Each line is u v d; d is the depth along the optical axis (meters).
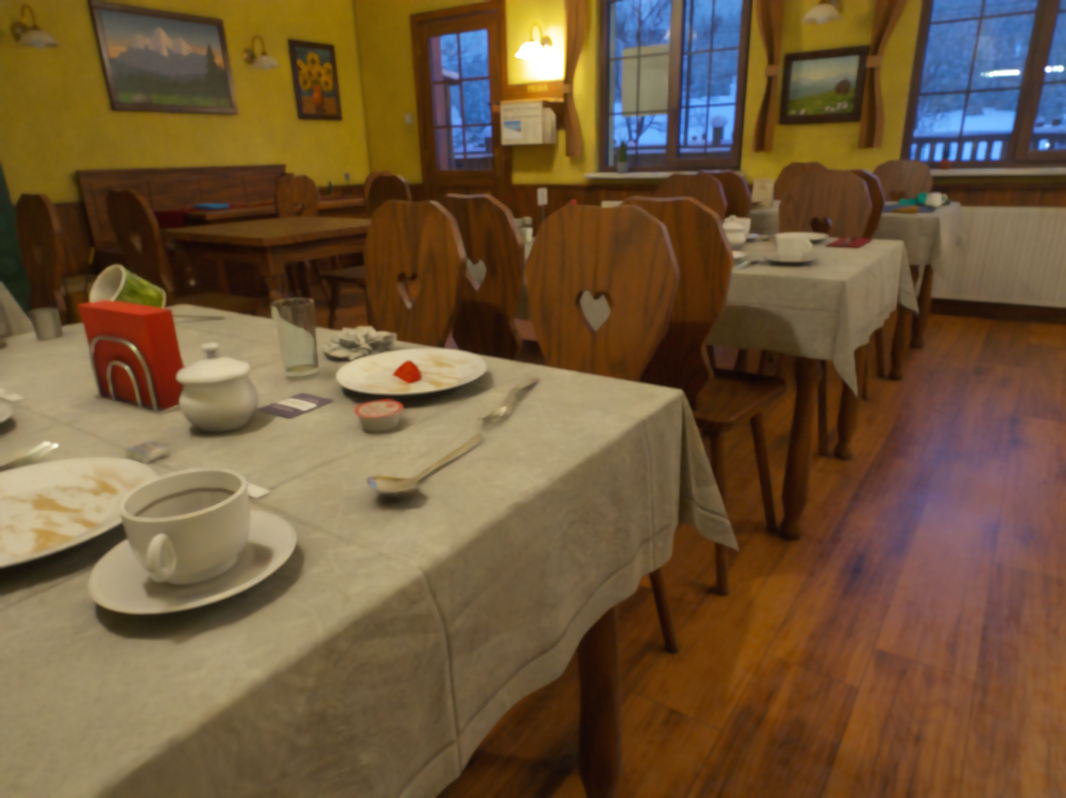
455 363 1.040
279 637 0.475
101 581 0.514
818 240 2.265
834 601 1.725
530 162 5.991
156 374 0.888
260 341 1.247
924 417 2.856
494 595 0.608
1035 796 1.206
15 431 0.856
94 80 4.951
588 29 5.363
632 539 0.831
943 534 2.006
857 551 1.933
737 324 1.839
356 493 0.674
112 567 0.534
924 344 3.877
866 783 1.236
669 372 1.689
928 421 2.814
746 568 1.868
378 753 0.513
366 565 0.555
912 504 2.175
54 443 0.816
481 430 0.819
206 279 5.353
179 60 5.382
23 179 4.709
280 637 0.475
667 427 0.896
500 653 0.631
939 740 1.321
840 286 1.673
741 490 2.291
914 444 2.604
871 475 2.371
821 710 1.395
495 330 1.953
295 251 3.103
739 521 2.102
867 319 1.843
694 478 0.977
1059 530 2.012
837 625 1.639
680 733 1.349
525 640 0.664
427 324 1.670
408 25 6.298
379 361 1.047
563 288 1.438
